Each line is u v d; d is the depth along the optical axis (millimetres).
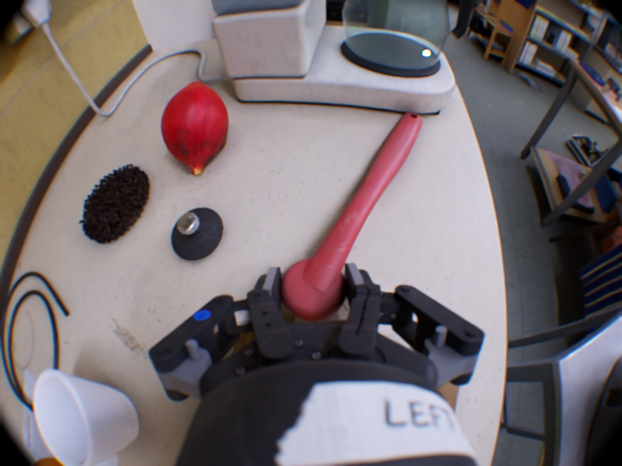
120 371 170
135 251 221
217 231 220
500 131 1525
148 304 198
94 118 340
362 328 93
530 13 1294
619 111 544
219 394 50
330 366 51
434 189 238
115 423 117
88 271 213
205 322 112
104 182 254
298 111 294
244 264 213
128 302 199
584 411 161
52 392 106
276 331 95
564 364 201
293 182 247
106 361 173
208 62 373
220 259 215
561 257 1087
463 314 185
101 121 331
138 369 172
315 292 164
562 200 1095
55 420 97
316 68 274
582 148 1420
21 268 215
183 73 365
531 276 1061
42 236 236
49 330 181
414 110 275
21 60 154
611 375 167
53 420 95
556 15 1359
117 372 169
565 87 854
